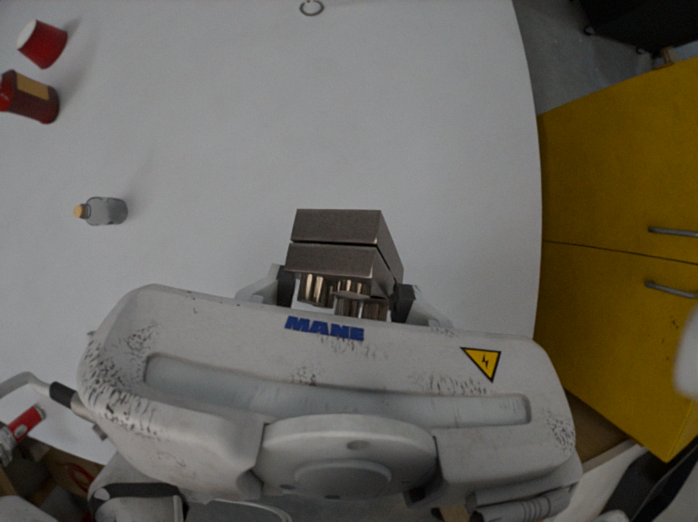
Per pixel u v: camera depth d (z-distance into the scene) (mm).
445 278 442
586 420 518
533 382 115
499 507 78
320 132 399
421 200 424
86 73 341
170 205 393
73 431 423
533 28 1101
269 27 369
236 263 413
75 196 372
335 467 80
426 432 85
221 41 365
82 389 66
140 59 353
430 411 101
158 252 400
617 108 414
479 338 135
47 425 416
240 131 389
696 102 221
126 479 229
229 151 392
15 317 381
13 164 341
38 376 401
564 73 1146
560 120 603
